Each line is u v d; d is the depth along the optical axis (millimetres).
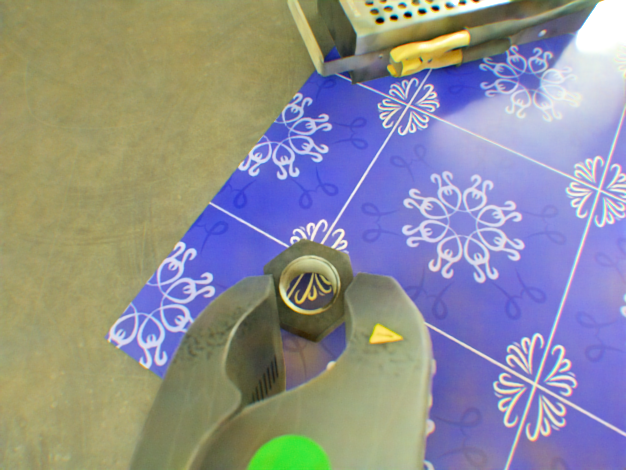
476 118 279
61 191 256
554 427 197
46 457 193
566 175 259
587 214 247
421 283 229
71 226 245
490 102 285
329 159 264
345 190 254
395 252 237
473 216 247
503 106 283
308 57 305
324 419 94
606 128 275
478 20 273
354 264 234
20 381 208
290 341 215
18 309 224
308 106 283
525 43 310
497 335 216
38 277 232
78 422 200
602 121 278
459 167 262
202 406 100
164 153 268
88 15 326
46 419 200
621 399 202
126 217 248
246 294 154
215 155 267
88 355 213
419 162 263
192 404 100
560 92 289
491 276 230
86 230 244
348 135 273
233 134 274
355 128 275
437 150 267
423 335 119
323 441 88
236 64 302
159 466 86
